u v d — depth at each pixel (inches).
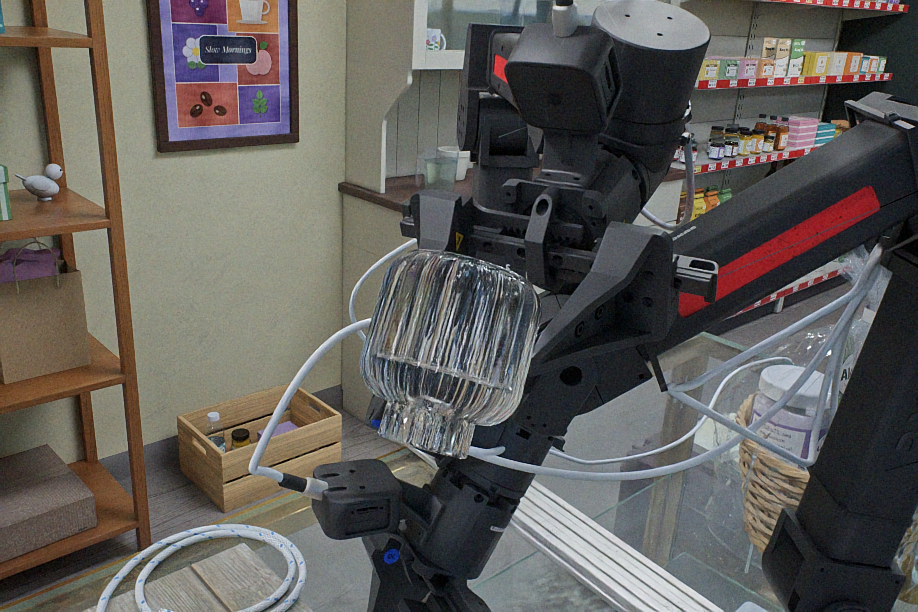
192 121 92.82
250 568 29.31
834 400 24.48
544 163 16.69
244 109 96.67
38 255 76.70
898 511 20.39
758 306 165.90
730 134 152.34
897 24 181.83
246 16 93.47
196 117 93.00
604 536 31.22
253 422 108.87
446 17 112.55
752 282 18.20
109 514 86.68
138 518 85.75
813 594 21.00
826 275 182.10
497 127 29.54
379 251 106.69
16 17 78.59
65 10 81.24
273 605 27.62
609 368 18.73
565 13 14.45
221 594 27.98
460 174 114.44
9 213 72.37
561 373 19.25
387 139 111.79
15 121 81.15
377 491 18.87
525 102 15.74
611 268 14.39
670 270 14.58
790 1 143.71
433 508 20.09
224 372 106.20
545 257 16.00
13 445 90.54
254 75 96.26
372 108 102.43
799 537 21.78
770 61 146.77
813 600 21.06
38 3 78.44
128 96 87.73
